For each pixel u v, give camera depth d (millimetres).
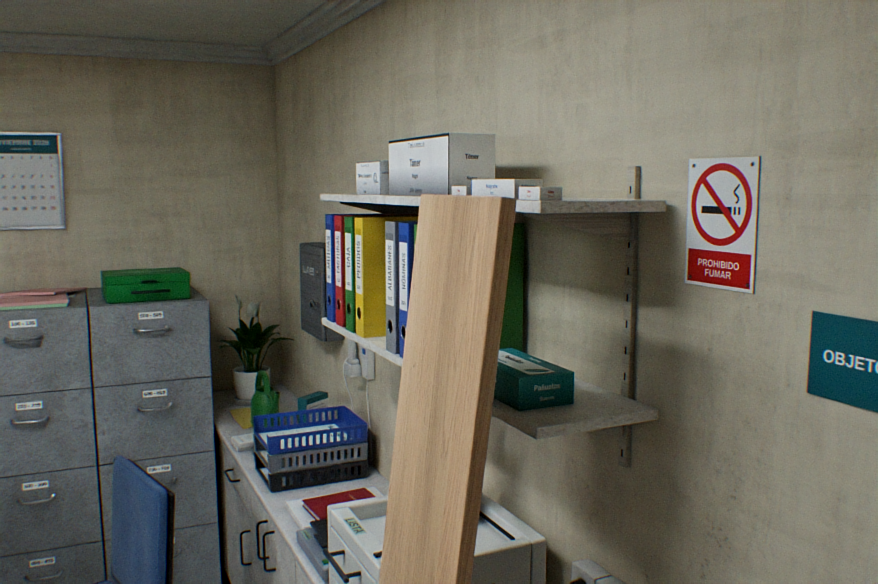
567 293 1664
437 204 1389
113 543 2607
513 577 1674
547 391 1406
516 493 1905
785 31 1121
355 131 2810
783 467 1168
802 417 1133
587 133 1570
